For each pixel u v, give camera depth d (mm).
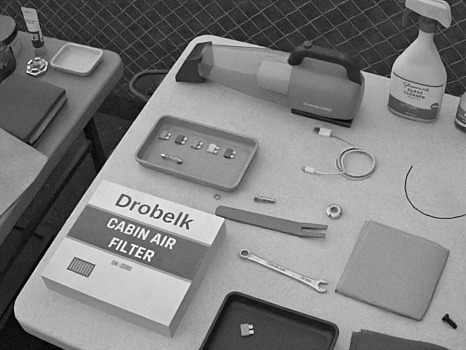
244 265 1110
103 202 1153
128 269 1065
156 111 1345
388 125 1291
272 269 1102
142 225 1119
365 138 1272
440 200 1171
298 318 1027
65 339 1036
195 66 1338
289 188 1206
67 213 2131
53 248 1148
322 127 1295
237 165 1240
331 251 1118
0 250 1678
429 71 1198
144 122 1327
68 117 1349
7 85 1352
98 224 1124
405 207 1166
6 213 1203
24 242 1501
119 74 1457
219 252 1128
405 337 1009
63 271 1067
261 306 1044
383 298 1044
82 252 1089
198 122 1320
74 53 1472
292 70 1253
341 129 1290
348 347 1005
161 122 1304
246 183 1218
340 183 1207
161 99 1366
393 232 1121
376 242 1111
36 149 1298
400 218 1152
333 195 1191
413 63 1202
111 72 1430
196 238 1097
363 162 1235
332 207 1166
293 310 1024
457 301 1041
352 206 1174
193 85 1387
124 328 1045
